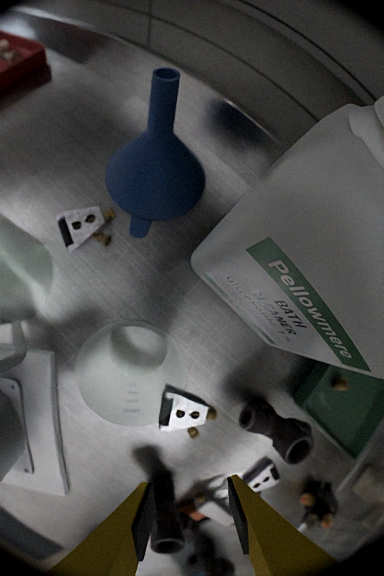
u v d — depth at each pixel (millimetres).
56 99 216
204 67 155
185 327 215
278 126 164
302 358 235
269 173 68
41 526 147
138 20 131
